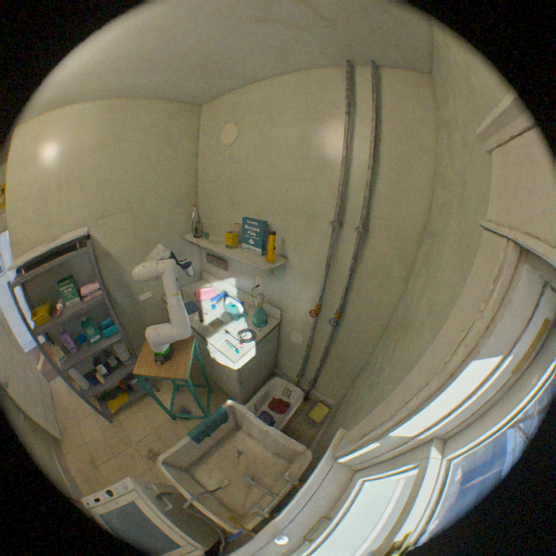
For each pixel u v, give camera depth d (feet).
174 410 4.590
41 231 1.693
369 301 3.352
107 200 3.080
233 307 4.926
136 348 4.924
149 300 5.049
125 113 2.319
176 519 0.736
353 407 2.534
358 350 3.862
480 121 0.337
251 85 2.868
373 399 1.736
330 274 3.678
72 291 2.521
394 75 1.374
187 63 1.618
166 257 4.513
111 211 3.281
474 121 0.414
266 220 4.135
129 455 2.578
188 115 3.759
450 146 1.073
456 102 0.573
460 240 0.916
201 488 1.733
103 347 3.166
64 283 2.307
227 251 4.312
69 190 2.079
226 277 5.814
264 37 1.165
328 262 3.395
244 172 3.987
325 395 5.104
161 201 4.405
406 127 1.818
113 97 1.730
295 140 3.015
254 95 2.970
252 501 1.693
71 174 1.956
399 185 2.325
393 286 2.966
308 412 4.655
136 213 3.906
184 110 3.569
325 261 3.645
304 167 3.157
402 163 2.145
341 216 3.127
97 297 3.006
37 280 1.793
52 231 1.989
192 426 4.250
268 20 0.735
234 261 5.301
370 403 1.754
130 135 2.793
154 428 3.788
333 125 2.500
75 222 2.509
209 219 5.345
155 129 3.253
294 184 3.416
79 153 1.889
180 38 0.819
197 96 3.202
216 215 5.090
